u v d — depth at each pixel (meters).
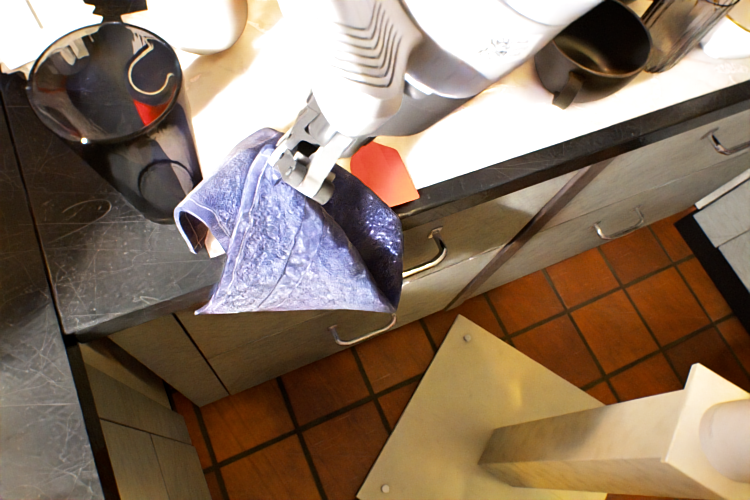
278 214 0.400
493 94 0.548
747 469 0.576
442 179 0.499
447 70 0.205
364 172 0.484
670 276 1.585
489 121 0.533
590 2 0.175
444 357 1.377
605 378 1.434
